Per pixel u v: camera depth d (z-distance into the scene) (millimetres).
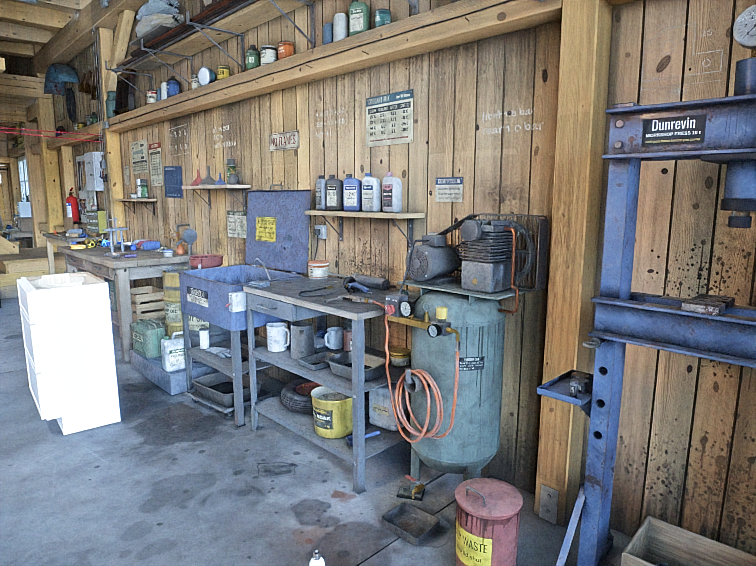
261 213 3655
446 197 2561
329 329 3049
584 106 1886
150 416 3233
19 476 2509
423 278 2198
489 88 2319
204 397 3369
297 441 2919
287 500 2346
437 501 2343
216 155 4191
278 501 2338
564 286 2025
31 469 2578
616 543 2044
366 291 2694
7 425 3073
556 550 2008
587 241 1970
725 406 1787
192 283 3306
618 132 1491
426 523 2176
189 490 2418
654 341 1483
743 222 1325
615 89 1932
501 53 2255
